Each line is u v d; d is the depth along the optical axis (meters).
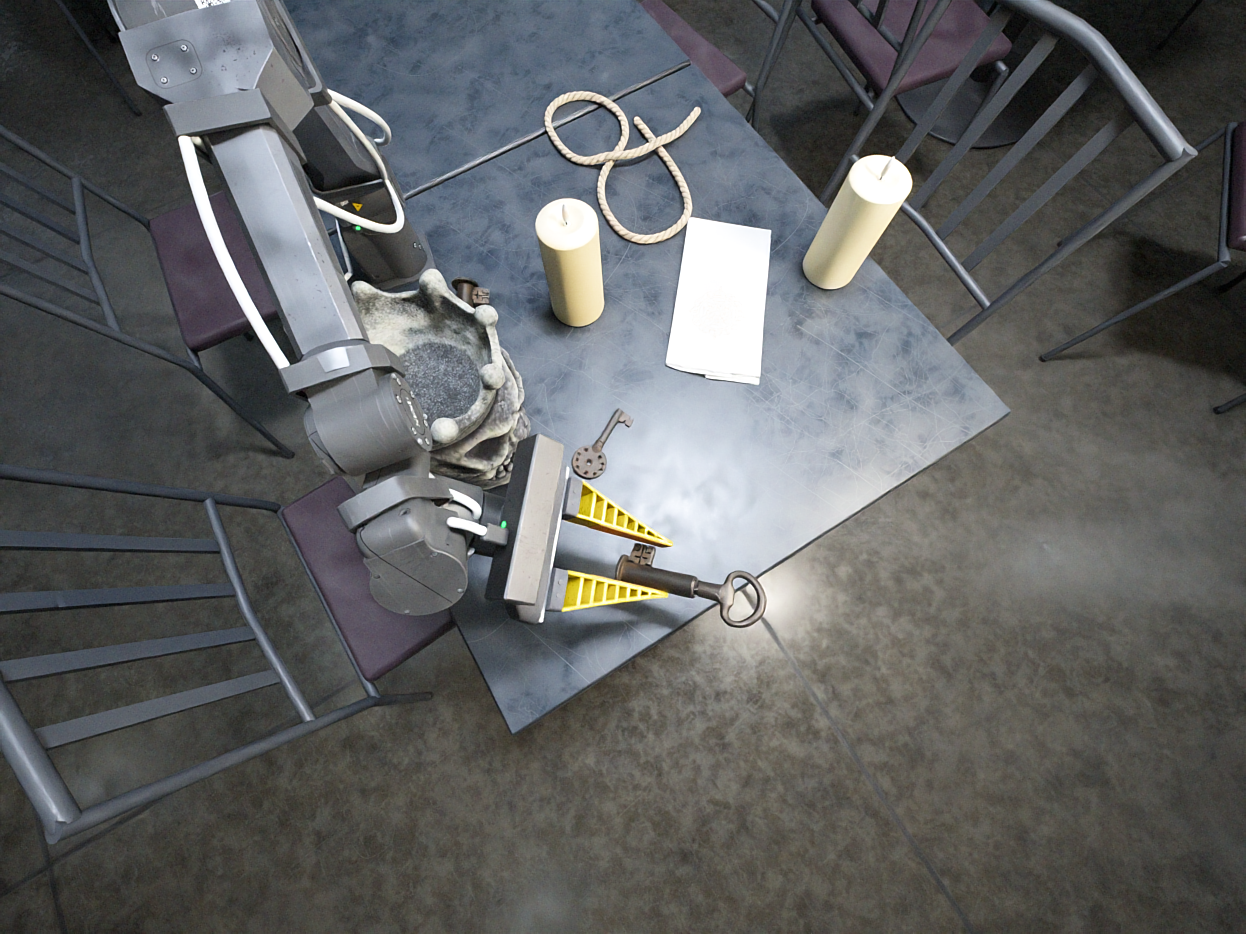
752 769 1.170
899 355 0.641
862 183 0.533
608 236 0.700
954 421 0.615
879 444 0.608
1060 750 1.170
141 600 0.615
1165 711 1.189
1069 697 1.201
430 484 0.316
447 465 0.462
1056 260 0.746
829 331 0.653
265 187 0.281
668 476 0.602
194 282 1.025
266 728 1.212
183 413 1.449
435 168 0.739
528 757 1.185
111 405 1.460
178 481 1.392
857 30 1.193
